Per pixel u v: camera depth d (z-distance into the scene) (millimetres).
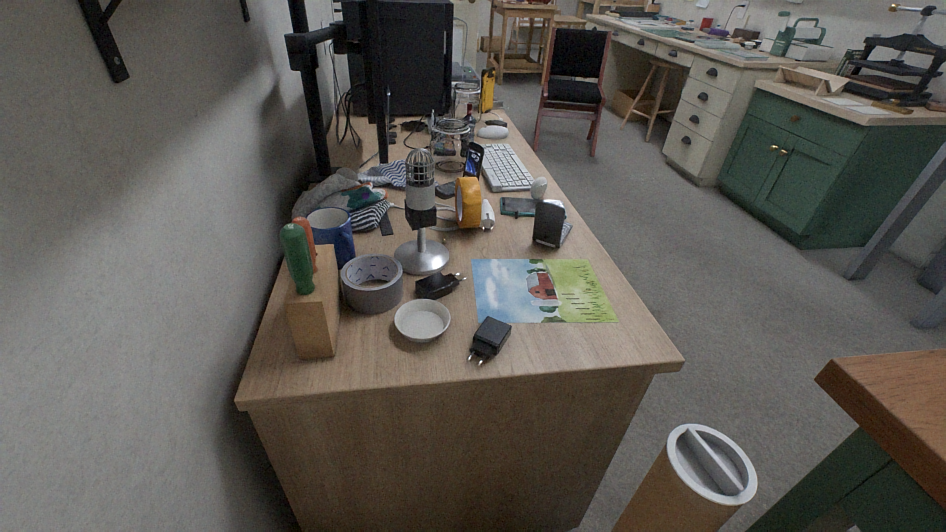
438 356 622
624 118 4077
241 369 681
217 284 609
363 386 574
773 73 2448
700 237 2333
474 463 775
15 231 299
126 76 421
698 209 2603
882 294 1977
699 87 2749
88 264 365
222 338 617
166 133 496
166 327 476
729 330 1740
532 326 681
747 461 314
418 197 712
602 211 2536
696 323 1767
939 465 353
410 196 717
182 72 541
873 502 442
